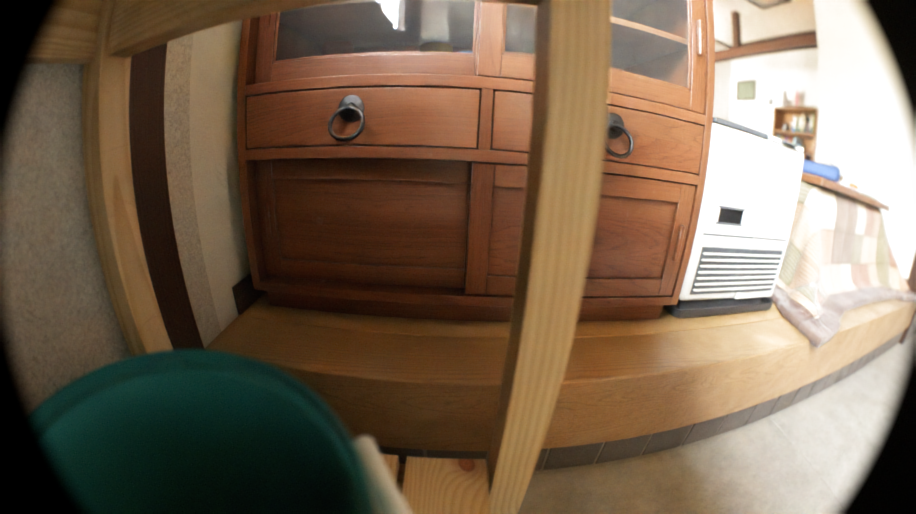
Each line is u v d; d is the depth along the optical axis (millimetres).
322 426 159
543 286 239
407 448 517
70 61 138
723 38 3416
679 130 474
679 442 551
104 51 167
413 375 454
